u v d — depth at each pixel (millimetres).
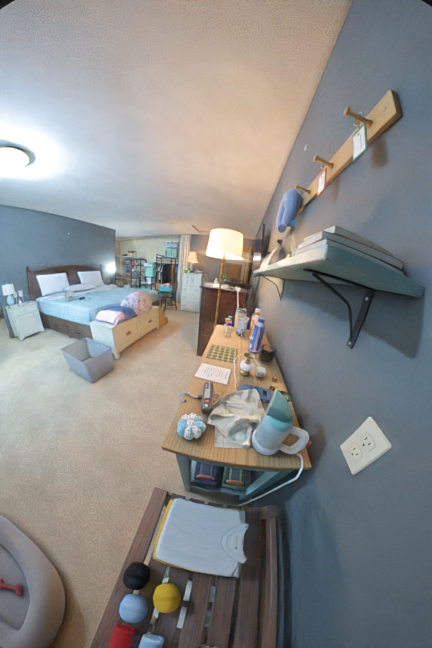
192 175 1268
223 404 445
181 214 2555
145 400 1207
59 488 366
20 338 1422
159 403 1210
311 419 364
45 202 1192
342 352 308
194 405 447
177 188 1564
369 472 131
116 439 800
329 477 208
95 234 2856
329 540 105
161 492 324
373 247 153
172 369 1711
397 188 120
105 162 852
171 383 1485
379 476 111
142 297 2091
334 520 130
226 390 532
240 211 2192
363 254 150
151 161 978
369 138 116
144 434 900
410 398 117
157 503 287
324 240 159
